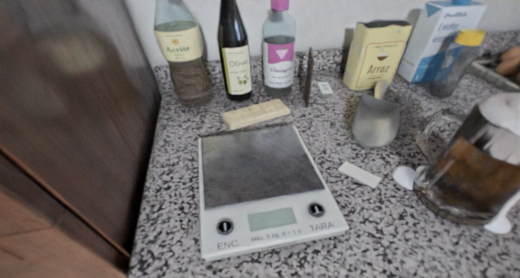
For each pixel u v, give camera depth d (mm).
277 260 287
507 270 271
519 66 555
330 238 305
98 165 281
